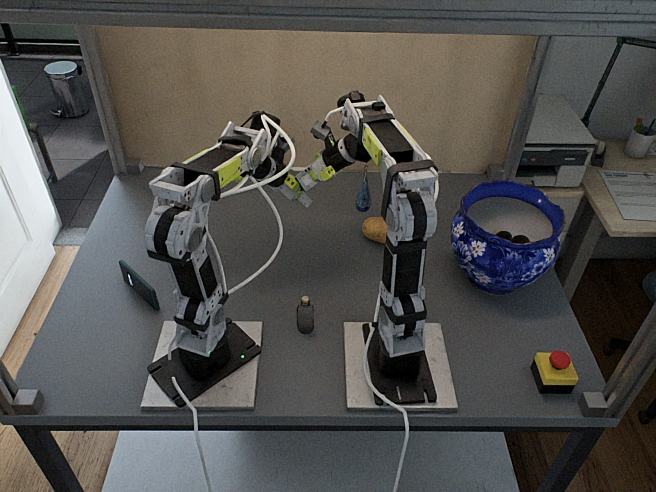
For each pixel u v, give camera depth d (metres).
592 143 1.859
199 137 1.721
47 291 2.552
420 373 1.184
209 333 1.099
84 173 3.261
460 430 1.188
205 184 0.922
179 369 1.175
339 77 1.594
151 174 1.752
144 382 1.178
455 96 1.642
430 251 1.514
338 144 1.214
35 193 2.617
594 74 2.193
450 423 1.151
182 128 1.694
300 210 1.635
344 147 1.208
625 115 2.313
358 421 1.142
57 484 1.322
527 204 1.402
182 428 1.170
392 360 1.141
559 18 0.622
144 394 1.139
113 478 1.674
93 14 0.604
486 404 1.160
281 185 1.261
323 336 1.283
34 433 1.174
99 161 3.360
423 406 1.135
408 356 1.136
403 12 0.615
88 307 1.331
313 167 1.209
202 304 1.079
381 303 1.121
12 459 1.952
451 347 1.269
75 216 2.962
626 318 2.522
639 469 1.985
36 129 2.949
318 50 1.549
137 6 0.608
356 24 0.614
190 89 1.616
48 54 4.489
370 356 1.213
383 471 1.711
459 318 1.336
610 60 2.023
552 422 1.152
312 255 1.489
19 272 2.393
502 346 1.275
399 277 1.065
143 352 1.236
